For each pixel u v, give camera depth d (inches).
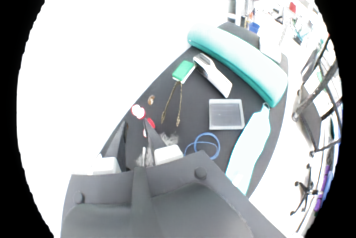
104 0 6.78
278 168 19.26
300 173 11.46
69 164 13.05
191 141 12.88
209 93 14.94
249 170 8.90
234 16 28.85
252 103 12.21
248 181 8.37
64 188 8.40
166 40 21.87
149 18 15.37
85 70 11.32
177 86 17.10
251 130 10.71
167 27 19.65
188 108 14.93
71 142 13.01
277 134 9.04
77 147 15.08
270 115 10.46
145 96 18.31
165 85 17.96
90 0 4.72
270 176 19.78
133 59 18.74
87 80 12.57
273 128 9.62
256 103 11.98
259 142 9.58
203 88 15.58
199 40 17.85
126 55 16.96
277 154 21.52
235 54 13.12
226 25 22.62
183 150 12.66
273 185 17.67
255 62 10.93
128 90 22.07
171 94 15.98
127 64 18.30
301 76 11.89
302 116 15.27
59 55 5.01
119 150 2.46
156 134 3.40
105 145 16.78
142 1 11.82
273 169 20.22
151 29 17.38
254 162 9.02
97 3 6.17
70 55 7.21
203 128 13.13
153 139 3.07
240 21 30.71
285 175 16.33
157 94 17.61
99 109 17.77
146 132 3.89
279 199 13.47
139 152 14.14
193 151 12.26
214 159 11.11
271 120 10.14
